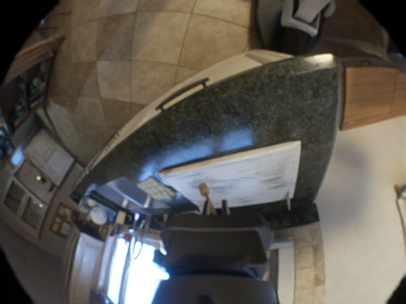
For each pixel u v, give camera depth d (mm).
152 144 315
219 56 764
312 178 356
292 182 371
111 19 401
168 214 812
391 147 291
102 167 443
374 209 280
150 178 444
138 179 474
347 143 552
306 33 309
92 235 1400
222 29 587
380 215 238
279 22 387
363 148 459
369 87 294
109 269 940
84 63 667
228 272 68
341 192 454
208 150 314
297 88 167
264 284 51
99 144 1668
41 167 1196
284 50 475
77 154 1982
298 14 246
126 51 691
